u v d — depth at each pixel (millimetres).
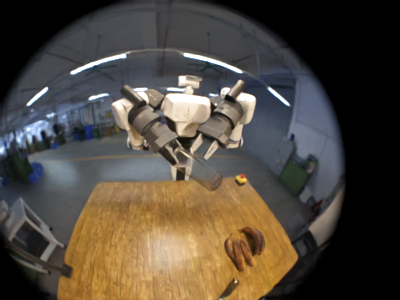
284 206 1209
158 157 2812
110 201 537
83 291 114
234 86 196
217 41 1355
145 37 1168
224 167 2484
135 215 478
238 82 189
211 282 207
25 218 263
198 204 549
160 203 553
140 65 4029
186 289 196
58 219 963
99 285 165
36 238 376
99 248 302
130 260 288
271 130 2419
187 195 608
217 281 205
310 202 848
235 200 559
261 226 372
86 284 147
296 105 1041
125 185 663
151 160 2657
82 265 211
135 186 660
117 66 3607
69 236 821
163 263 290
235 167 2513
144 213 492
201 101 450
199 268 265
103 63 2280
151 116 262
